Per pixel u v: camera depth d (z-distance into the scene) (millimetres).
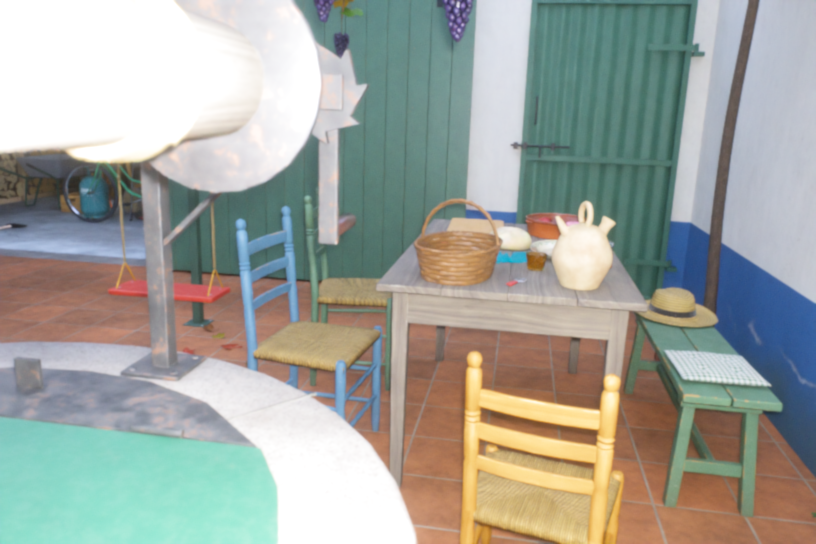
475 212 4846
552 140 4617
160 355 1073
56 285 4762
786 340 2867
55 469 774
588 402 3112
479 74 4627
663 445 2725
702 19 4315
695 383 2216
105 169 7078
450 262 2103
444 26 4495
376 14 4553
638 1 4315
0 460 789
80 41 373
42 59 344
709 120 4311
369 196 4846
